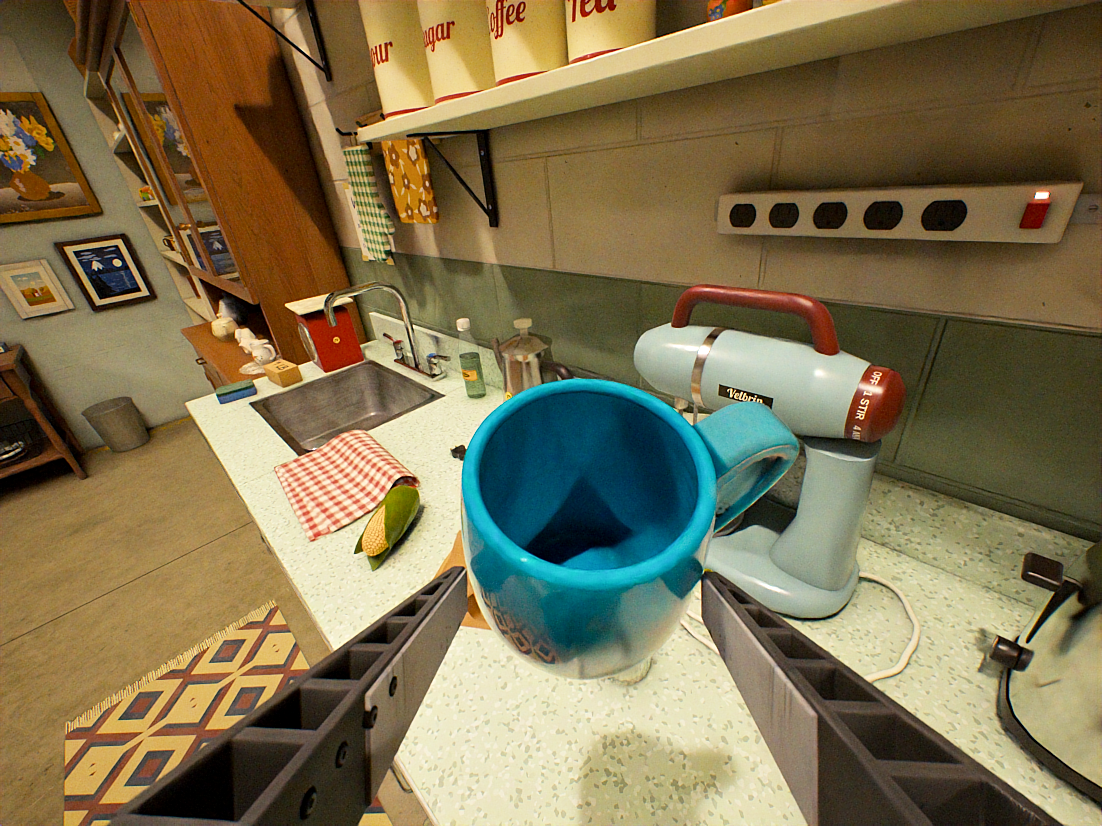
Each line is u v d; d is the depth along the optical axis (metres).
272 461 0.988
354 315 1.738
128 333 3.074
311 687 0.084
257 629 1.679
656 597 0.125
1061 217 0.392
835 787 0.072
